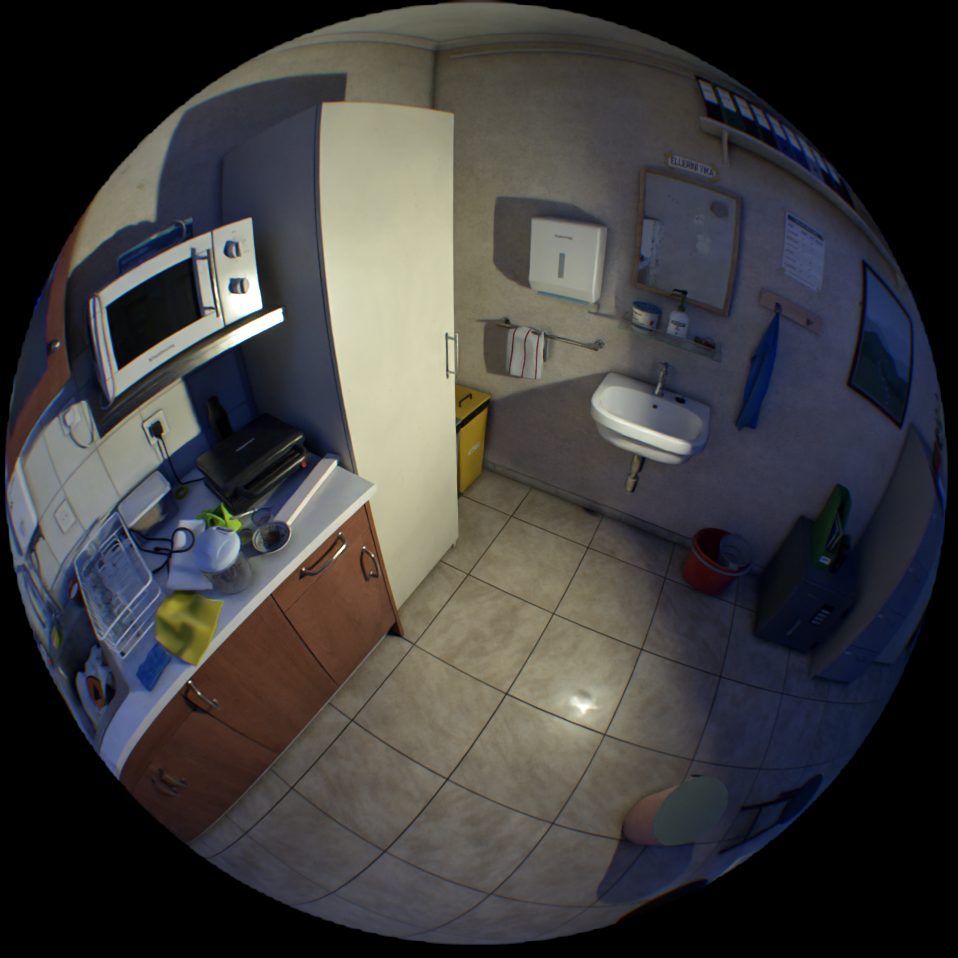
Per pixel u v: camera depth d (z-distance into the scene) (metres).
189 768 0.627
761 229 0.983
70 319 0.464
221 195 0.785
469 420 2.077
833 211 0.612
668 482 1.906
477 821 1.037
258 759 0.950
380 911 0.537
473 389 2.233
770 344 1.172
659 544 2.074
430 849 0.920
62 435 0.574
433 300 1.178
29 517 0.380
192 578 0.758
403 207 0.890
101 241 0.431
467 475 2.337
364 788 1.122
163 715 0.571
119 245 0.529
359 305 0.924
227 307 0.725
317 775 1.134
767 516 1.658
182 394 1.001
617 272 1.465
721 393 1.506
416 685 1.503
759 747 1.074
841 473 1.274
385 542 1.430
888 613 0.770
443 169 0.935
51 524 0.550
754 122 0.476
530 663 1.588
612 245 1.402
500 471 2.477
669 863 0.685
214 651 0.743
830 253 0.798
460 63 1.014
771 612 1.464
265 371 1.143
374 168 0.738
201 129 0.485
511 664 1.586
